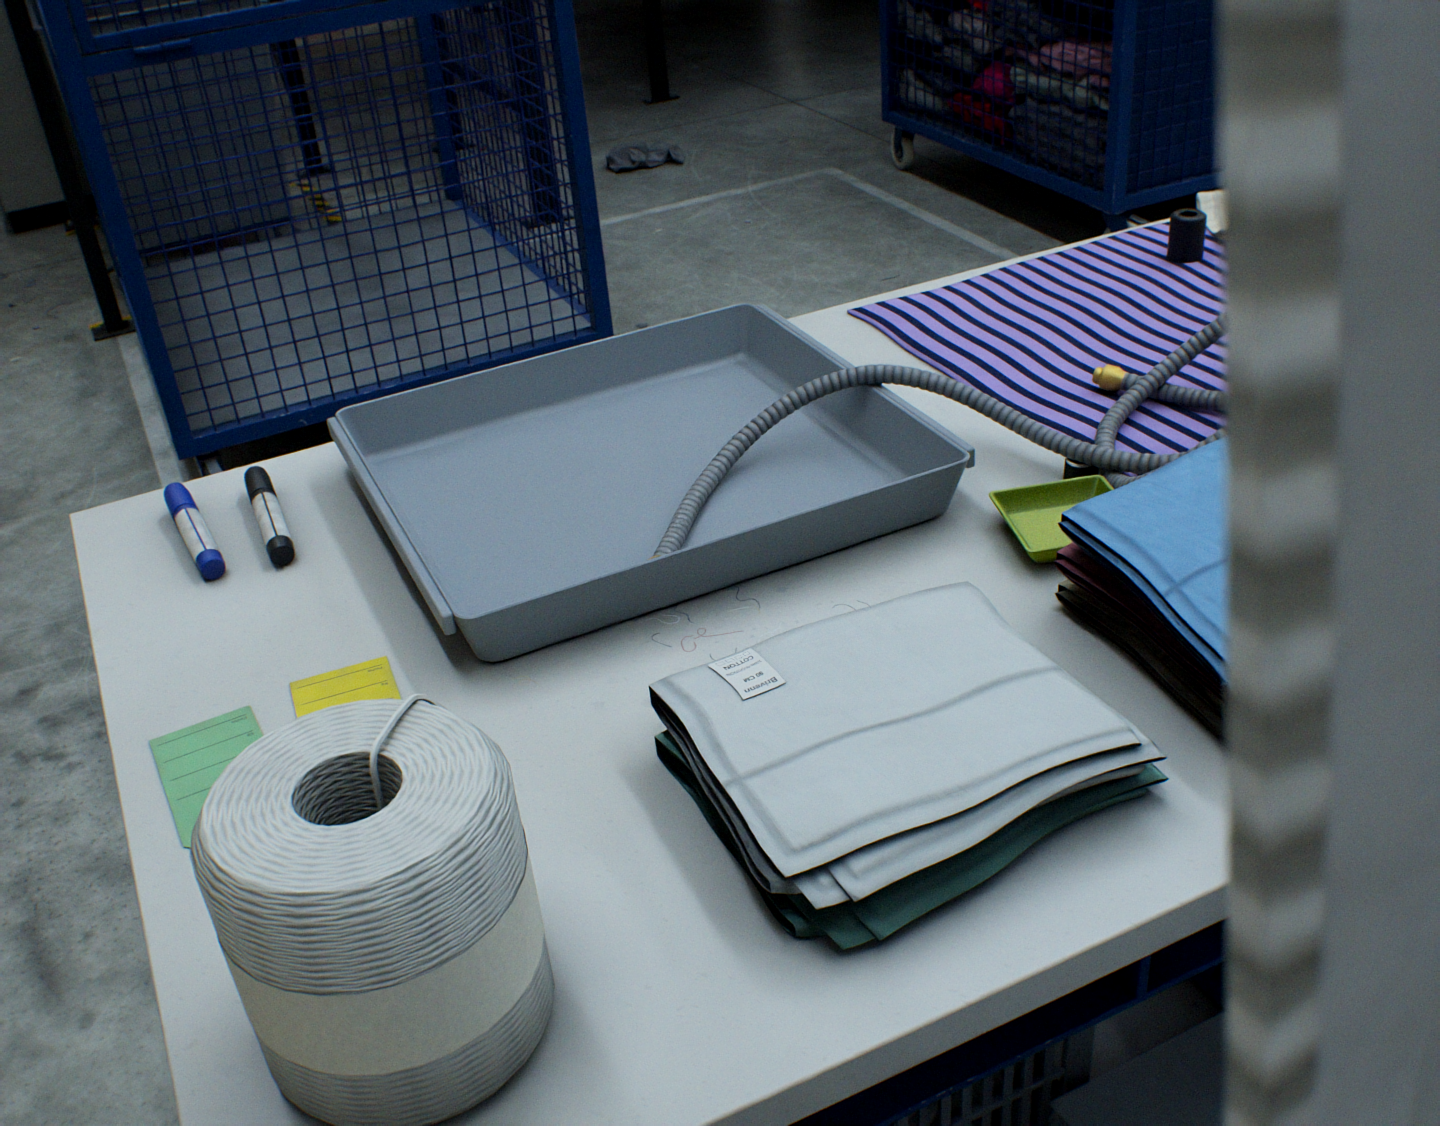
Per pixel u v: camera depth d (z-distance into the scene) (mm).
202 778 867
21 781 2343
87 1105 1779
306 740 645
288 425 2998
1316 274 93
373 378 3089
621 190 4707
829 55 6033
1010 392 1204
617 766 846
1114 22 3448
